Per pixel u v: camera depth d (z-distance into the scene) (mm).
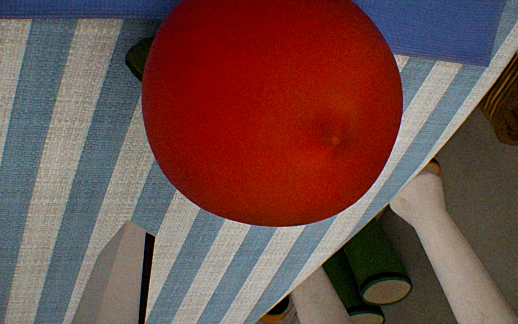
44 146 220
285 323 2113
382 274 1550
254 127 136
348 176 144
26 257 255
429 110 268
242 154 139
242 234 286
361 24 146
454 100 268
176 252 281
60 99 209
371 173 149
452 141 1576
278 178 140
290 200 144
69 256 263
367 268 1574
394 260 1592
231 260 297
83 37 196
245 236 288
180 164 150
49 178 231
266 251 300
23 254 254
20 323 284
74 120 217
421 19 228
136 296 102
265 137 136
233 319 333
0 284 262
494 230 1459
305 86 135
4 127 210
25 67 197
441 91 262
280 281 322
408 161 287
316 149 135
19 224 242
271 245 298
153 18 198
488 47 248
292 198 144
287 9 141
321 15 141
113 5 191
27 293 271
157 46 157
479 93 270
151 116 155
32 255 256
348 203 154
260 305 332
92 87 210
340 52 138
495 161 1464
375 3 219
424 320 1632
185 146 146
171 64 148
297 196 144
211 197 151
